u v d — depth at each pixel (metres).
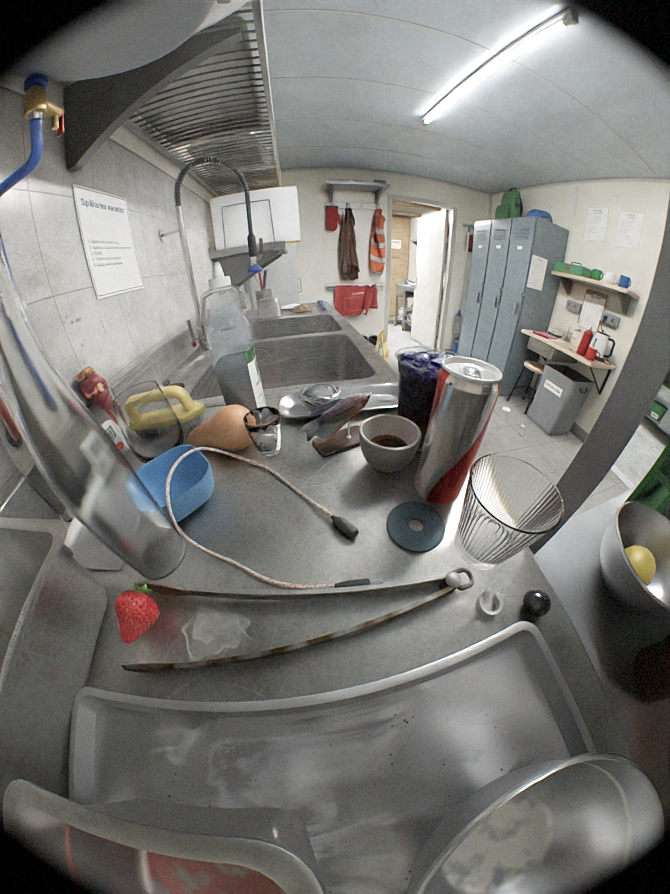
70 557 0.140
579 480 0.174
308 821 0.062
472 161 1.235
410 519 0.257
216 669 0.148
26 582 0.143
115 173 0.263
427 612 0.185
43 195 0.130
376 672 0.150
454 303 2.831
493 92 0.404
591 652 0.144
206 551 0.225
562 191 1.096
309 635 0.175
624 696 0.094
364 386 0.476
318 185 1.791
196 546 0.224
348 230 2.062
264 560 0.229
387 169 1.689
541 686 0.115
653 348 0.090
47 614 0.098
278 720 0.121
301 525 0.261
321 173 1.706
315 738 0.112
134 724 0.096
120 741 0.081
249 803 0.068
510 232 1.538
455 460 0.225
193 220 0.742
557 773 0.051
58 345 0.261
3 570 0.119
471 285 2.319
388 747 0.104
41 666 0.073
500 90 0.373
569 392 1.529
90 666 0.120
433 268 2.787
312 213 1.987
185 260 0.606
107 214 0.293
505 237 1.610
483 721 0.108
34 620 0.084
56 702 0.068
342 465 0.331
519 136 0.697
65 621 0.112
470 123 0.729
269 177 0.841
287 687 0.142
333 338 0.872
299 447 0.363
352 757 0.100
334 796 0.077
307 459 0.342
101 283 0.339
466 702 0.122
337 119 0.864
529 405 2.231
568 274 1.318
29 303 0.185
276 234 1.005
